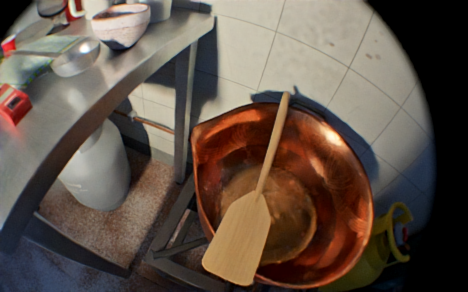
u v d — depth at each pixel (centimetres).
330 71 42.6
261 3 36.8
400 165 48.3
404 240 39.2
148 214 98.7
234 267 25.2
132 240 91.4
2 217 14.3
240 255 26.1
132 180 107.0
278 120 38.1
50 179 20.4
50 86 24.6
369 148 52.4
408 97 32.1
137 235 92.9
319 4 30.1
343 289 60.9
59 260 80.3
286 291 83.8
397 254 37.7
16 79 25.0
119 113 89.3
